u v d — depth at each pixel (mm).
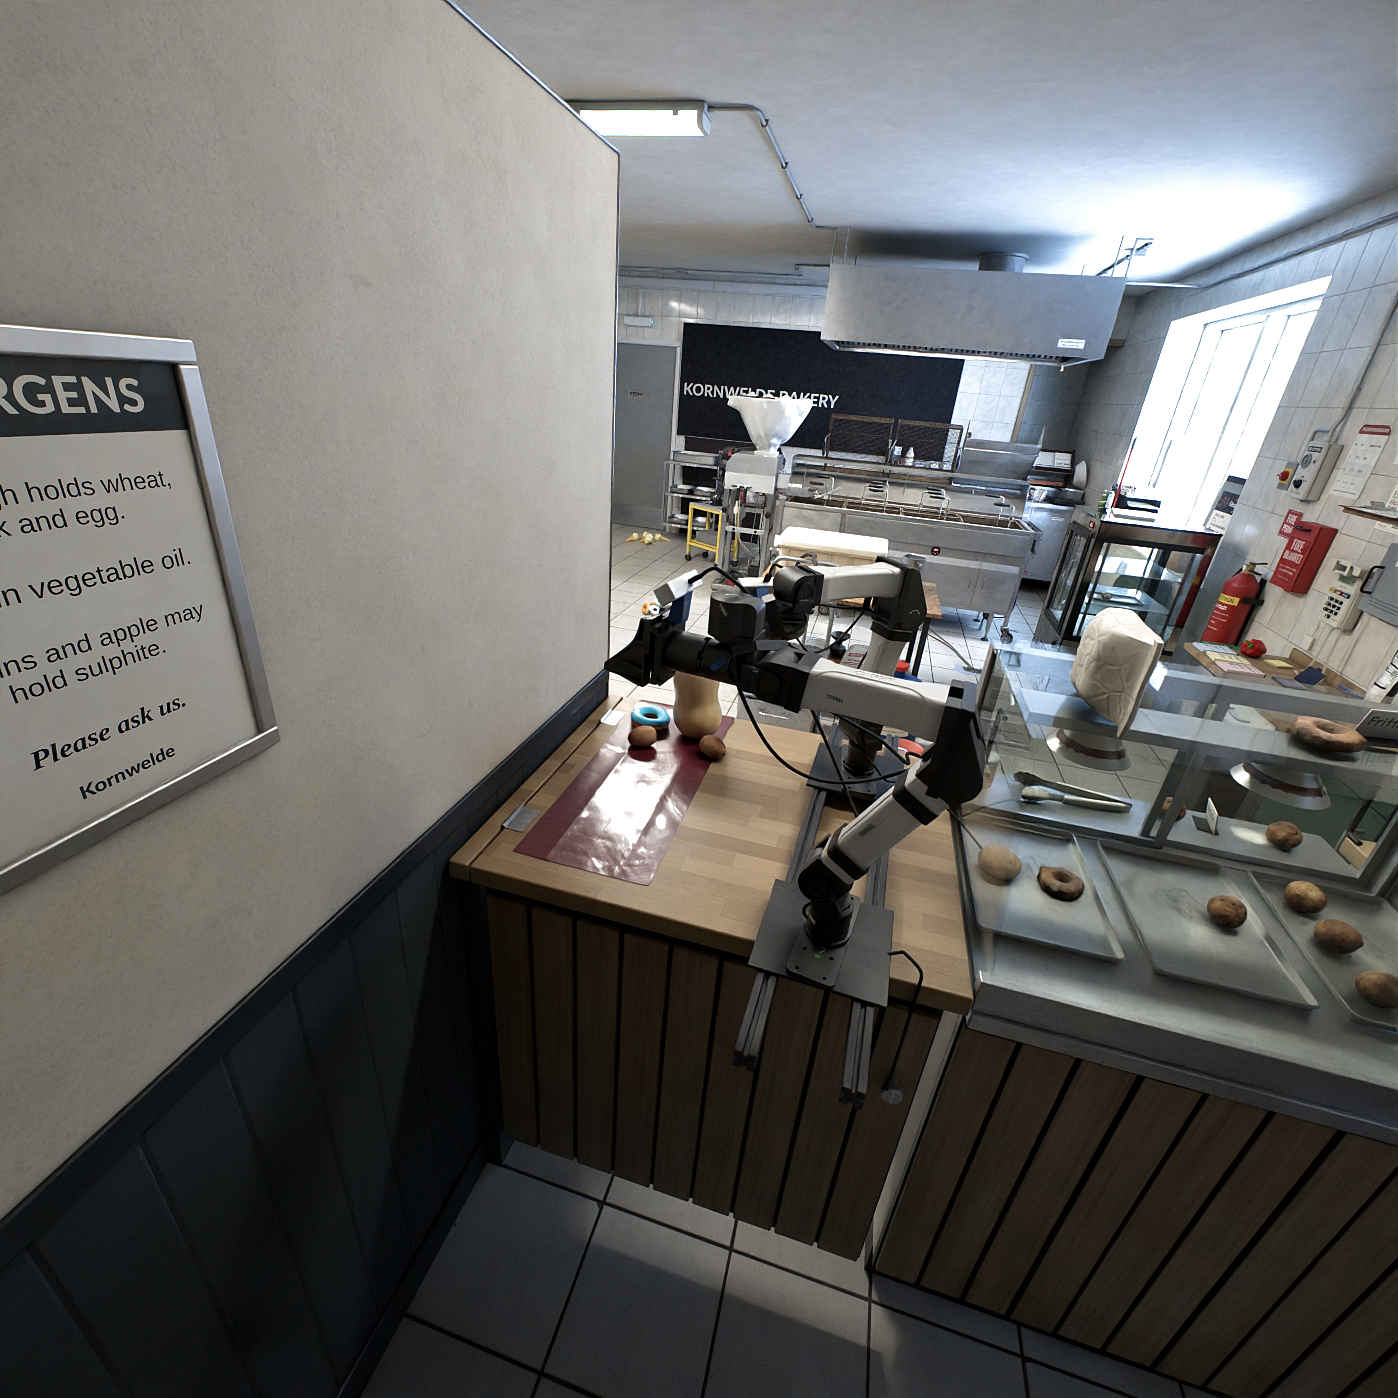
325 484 752
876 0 1927
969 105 2546
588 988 1225
